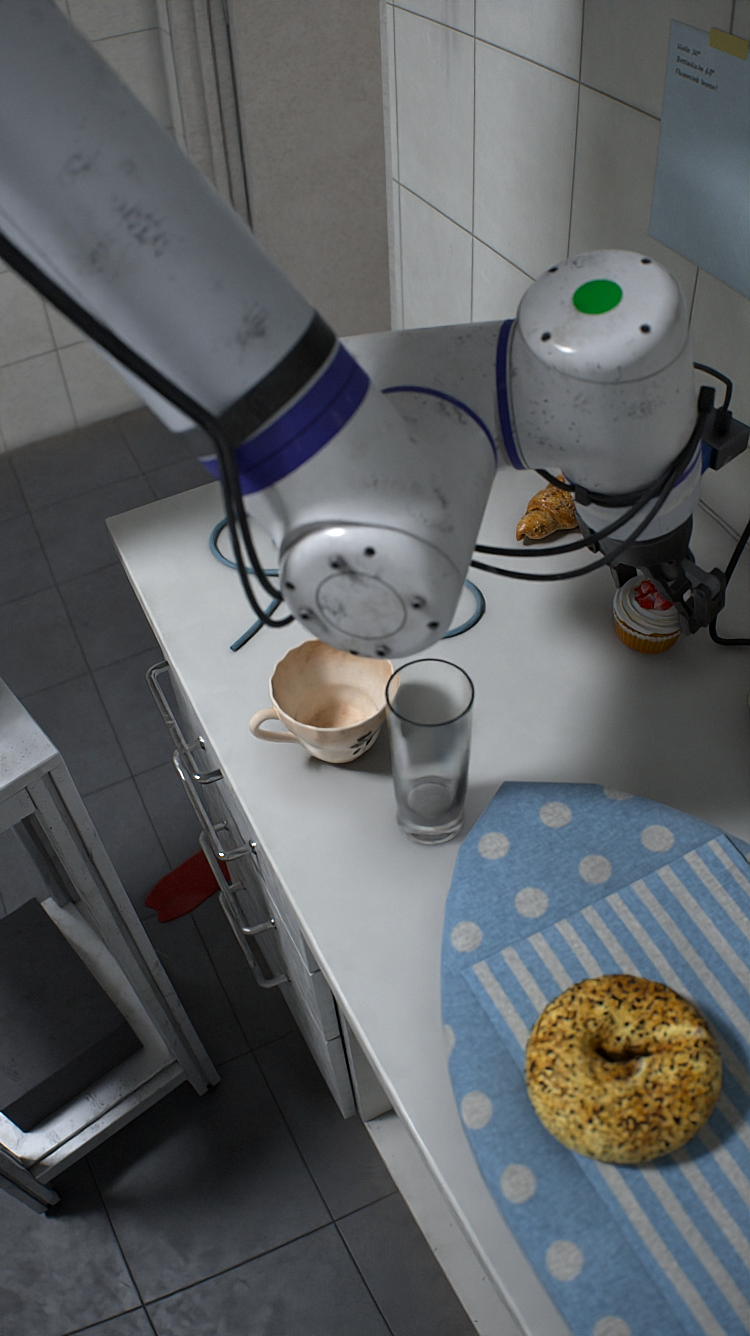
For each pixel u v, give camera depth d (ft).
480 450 1.963
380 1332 4.086
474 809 2.530
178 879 5.729
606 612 2.979
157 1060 4.526
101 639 7.049
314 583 1.786
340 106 7.335
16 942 4.587
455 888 2.157
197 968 5.366
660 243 2.976
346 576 1.754
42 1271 4.253
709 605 2.530
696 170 2.692
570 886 2.147
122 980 4.804
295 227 7.893
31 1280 4.219
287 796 2.571
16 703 2.950
